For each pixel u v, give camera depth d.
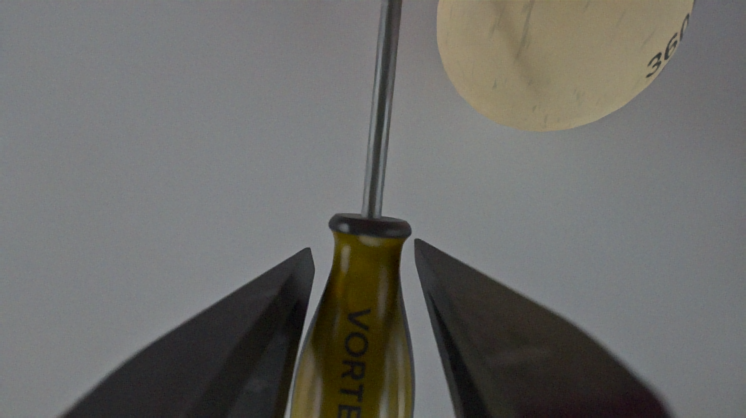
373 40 0.216
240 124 0.219
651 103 0.193
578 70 0.127
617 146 0.193
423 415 0.189
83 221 0.224
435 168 0.203
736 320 0.177
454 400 0.092
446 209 0.199
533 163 0.197
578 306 0.186
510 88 0.140
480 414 0.085
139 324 0.212
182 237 0.215
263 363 0.098
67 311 0.218
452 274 0.094
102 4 0.241
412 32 0.213
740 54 0.191
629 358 0.181
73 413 0.058
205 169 0.218
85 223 0.224
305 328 0.201
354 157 0.209
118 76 0.233
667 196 0.187
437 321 0.102
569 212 0.192
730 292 0.179
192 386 0.062
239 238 0.211
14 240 0.228
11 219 0.230
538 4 0.120
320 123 0.213
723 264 0.181
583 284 0.187
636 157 0.191
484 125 0.202
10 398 0.216
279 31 0.223
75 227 0.224
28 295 0.223
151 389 0.062
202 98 0.224
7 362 0.219
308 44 0.220
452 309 0.081
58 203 0.227
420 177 0.203
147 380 0.064
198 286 0.211
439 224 0.199
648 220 0.187
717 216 0.183
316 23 0.221
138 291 0.215
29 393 0.215
